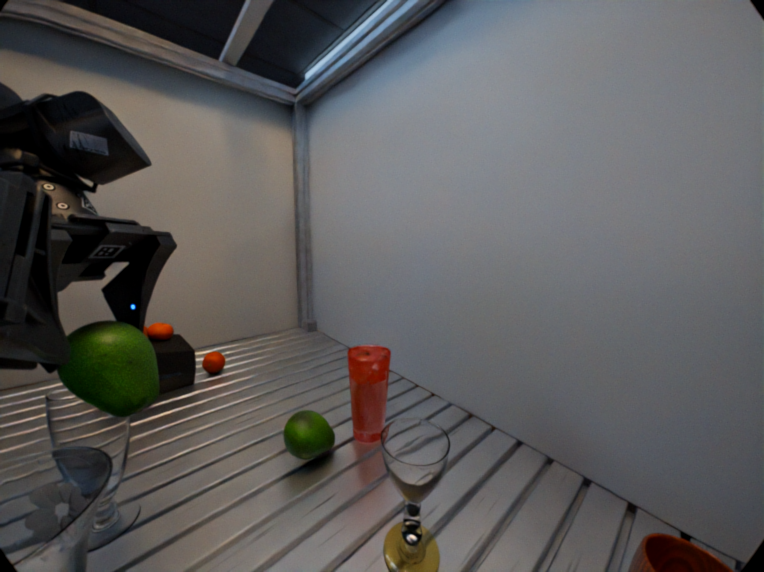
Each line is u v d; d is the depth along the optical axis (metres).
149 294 0.312
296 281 1.053
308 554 0.317
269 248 0.973
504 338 0.498
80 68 0.653
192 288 0.842
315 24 3.133
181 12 3.028
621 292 0.370
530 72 0.429
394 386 0.667
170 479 0.411
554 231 0.423
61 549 0.190
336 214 0.876
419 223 0.624
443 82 0.544
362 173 0.760
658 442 0.359
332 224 0.899
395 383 0.680
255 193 0.921
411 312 0.668
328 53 3.617
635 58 0.343
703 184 0.312
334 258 0.909
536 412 0.467
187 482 0.406
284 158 0.967
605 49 0.363
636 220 0.353
